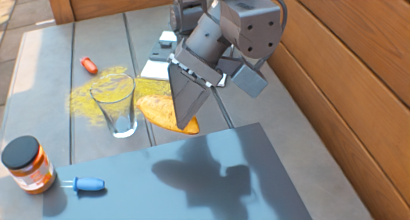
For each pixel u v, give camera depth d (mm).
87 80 756
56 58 826
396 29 482
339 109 687
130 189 542
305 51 776
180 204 521
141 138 625
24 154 495
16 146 508
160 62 778
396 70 502
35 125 656
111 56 822
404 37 470
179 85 494
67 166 578
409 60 470
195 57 462
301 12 753
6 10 2481
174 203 522
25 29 2232
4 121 675
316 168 564
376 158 594
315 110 788
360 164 648
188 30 731
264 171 562
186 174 562
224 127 640
